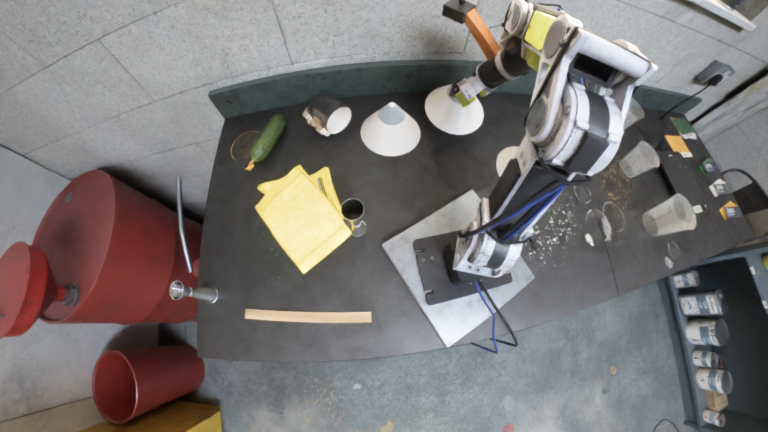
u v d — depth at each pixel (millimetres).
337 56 543
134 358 738
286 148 579
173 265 784
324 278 468
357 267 475
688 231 480
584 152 156
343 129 596
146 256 657
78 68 356
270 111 629
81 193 594
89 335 710
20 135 438
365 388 1122
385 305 449
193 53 443
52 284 371
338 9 426
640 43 453
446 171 550
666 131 632
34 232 547
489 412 1045
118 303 563
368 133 562
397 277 468
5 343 386
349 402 1093
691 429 816
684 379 927
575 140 156
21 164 503
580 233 490
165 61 436
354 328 433
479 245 316
